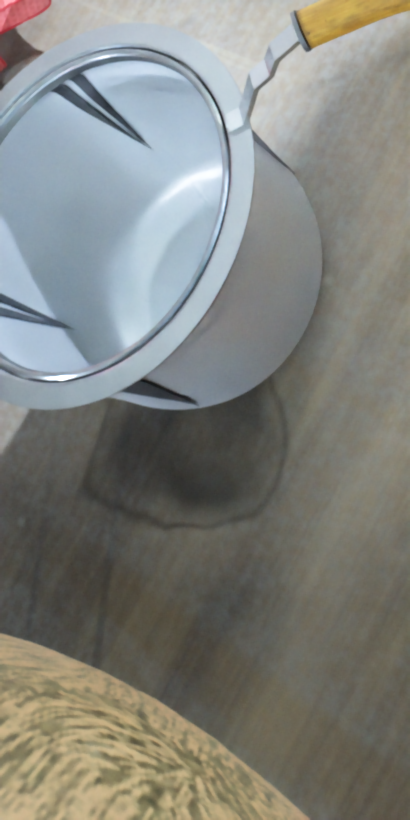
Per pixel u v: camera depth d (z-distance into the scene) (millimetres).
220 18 355
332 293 298
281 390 292
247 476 286
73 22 383
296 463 282
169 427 302
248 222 254
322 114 323
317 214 310
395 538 263
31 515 309
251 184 245
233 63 345
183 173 327
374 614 257
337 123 319
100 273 321
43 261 305
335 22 230
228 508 285
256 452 288
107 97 299
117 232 325
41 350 285
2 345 272
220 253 241
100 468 306
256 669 263
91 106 299
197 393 273
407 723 243
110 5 378
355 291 295
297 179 317
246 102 248
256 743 256
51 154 303
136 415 308
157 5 369
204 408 300
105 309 318
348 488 273
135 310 321
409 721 243
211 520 285
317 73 330
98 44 283
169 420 303
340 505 272
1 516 313
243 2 353
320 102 325
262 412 292
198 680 268
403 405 276
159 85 294
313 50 334
